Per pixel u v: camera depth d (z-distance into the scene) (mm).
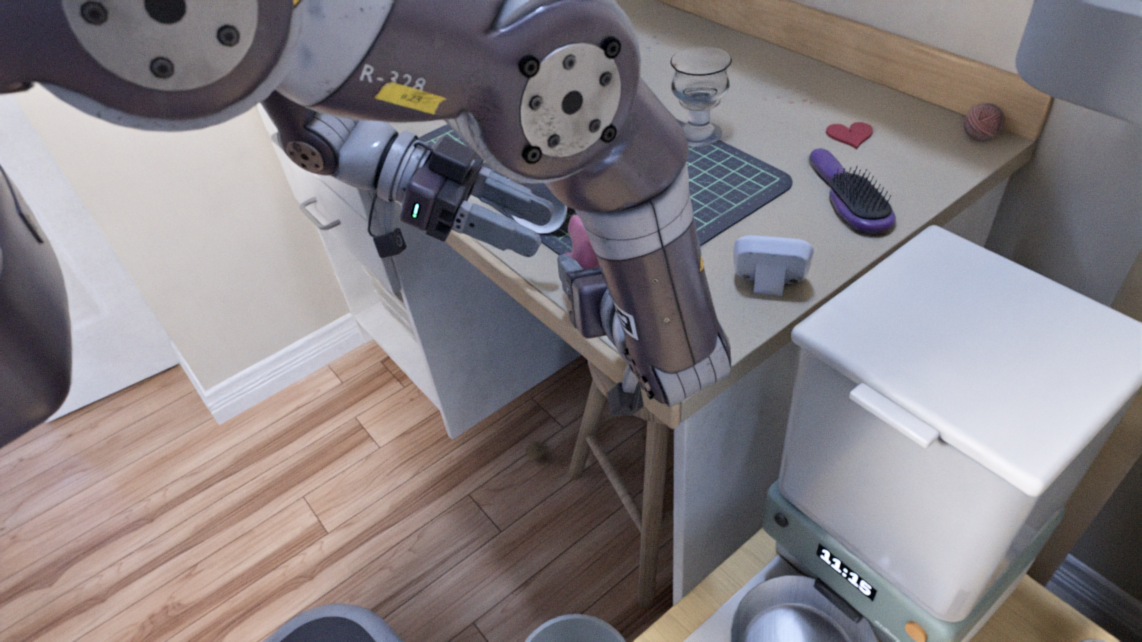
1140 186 910
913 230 868
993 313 554
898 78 1071
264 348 1753
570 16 322
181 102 258
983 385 510
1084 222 983
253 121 1471
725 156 997
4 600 1493
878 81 1098
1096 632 738
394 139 734
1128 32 495
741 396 828
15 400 316
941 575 572
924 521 611
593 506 1531
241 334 1695
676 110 1095
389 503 1576
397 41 291
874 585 646
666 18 1312
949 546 548
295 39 274
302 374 1843
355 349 1902
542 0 318
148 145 1374
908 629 632
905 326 553
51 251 395
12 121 1424
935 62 1016
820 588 716
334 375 1845
